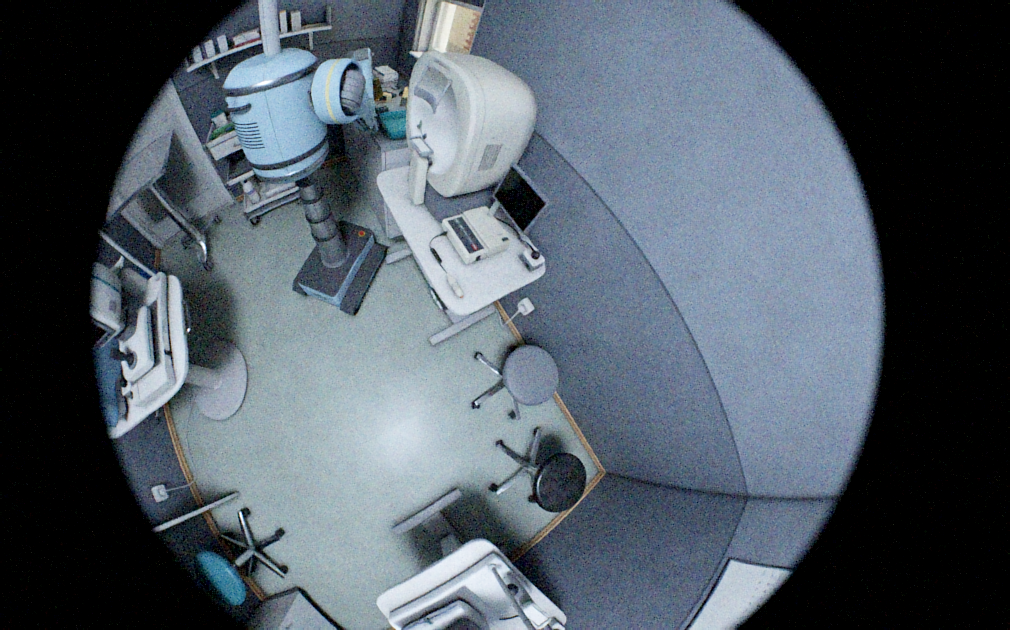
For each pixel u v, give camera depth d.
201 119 0.642
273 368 1.186
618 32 0.379
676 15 0.230
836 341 0.250
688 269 0.634
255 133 0.396
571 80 0.603
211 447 0.835
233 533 0.672
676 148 0.488
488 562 0.576
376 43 1.044
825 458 0.259
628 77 0.463
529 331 1.623
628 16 0.321
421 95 0.612
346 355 1.382
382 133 1.001
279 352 1.232
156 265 0.914
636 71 0.432
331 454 1.145
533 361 1.258
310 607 0.593
